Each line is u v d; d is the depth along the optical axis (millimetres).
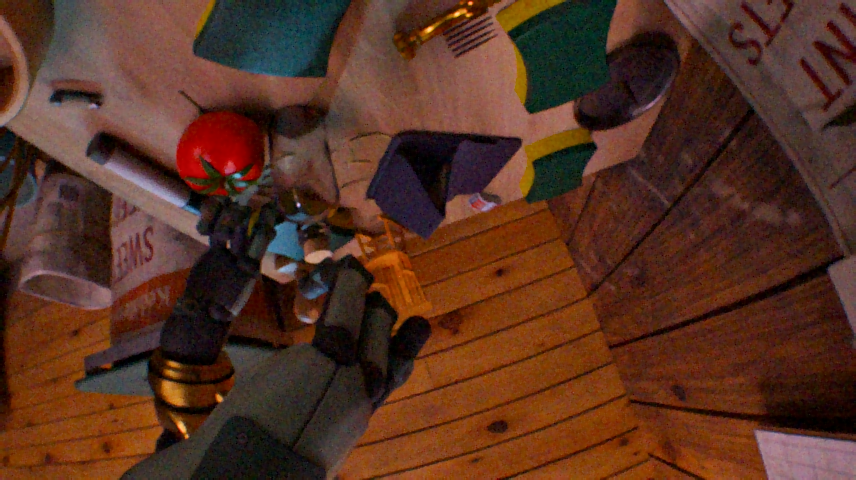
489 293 980
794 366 272
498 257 1010
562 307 939
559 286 956
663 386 608
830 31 78
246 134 210
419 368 941
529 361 904
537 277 974
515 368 904
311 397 102
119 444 976
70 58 143
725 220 339
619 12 241
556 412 850
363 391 116
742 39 117
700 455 505
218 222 263
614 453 789
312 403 102
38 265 822
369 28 206
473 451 851
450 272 1016
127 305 686
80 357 1120
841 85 81
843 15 71
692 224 402
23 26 95
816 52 86
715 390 432
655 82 324
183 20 159
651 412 696
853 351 197
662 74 313
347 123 272
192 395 221
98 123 186
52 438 1017
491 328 948
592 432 817
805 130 103
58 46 134
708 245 381
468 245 1034
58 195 942
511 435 848
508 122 331
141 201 262
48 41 122
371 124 281
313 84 230
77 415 1039
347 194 356
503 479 814
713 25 129
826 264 225
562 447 818
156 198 266
